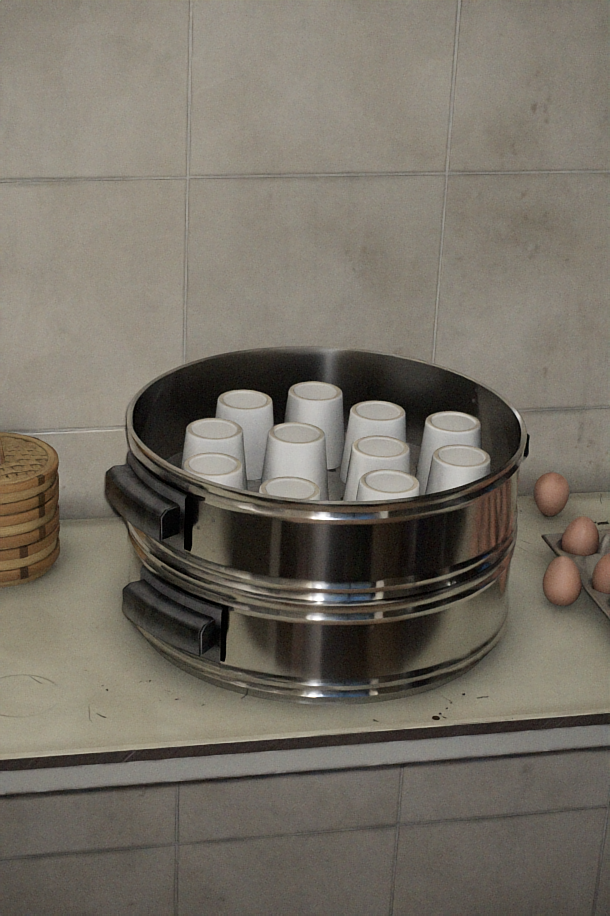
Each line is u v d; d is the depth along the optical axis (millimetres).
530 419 2288
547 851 2575
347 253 2149
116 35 1992
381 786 2471
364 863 2519
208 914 2501
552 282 2217
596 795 2551
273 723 1816
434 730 1825
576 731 1866
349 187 2116
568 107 2130
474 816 2524
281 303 2158
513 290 2211
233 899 2499
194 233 2102
